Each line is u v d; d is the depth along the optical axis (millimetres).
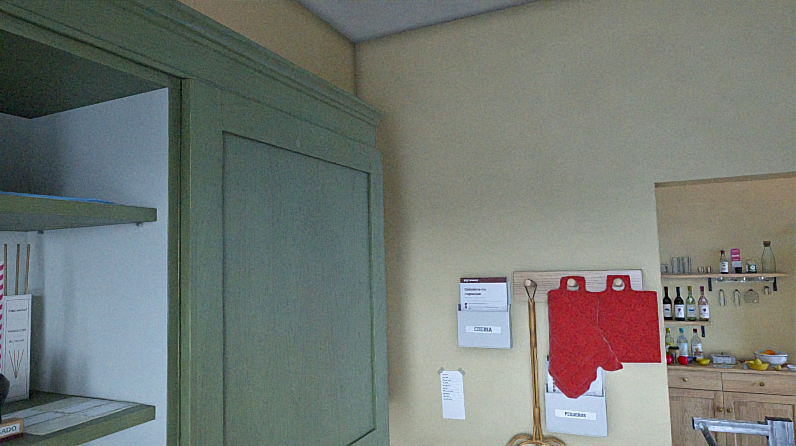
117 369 734
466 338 1630
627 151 1496
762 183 4553
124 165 752
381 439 1179
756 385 4175
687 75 1442
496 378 1619
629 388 1459
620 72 1516
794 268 4423
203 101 753
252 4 1402
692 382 4364
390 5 1633
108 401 721
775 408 4116
